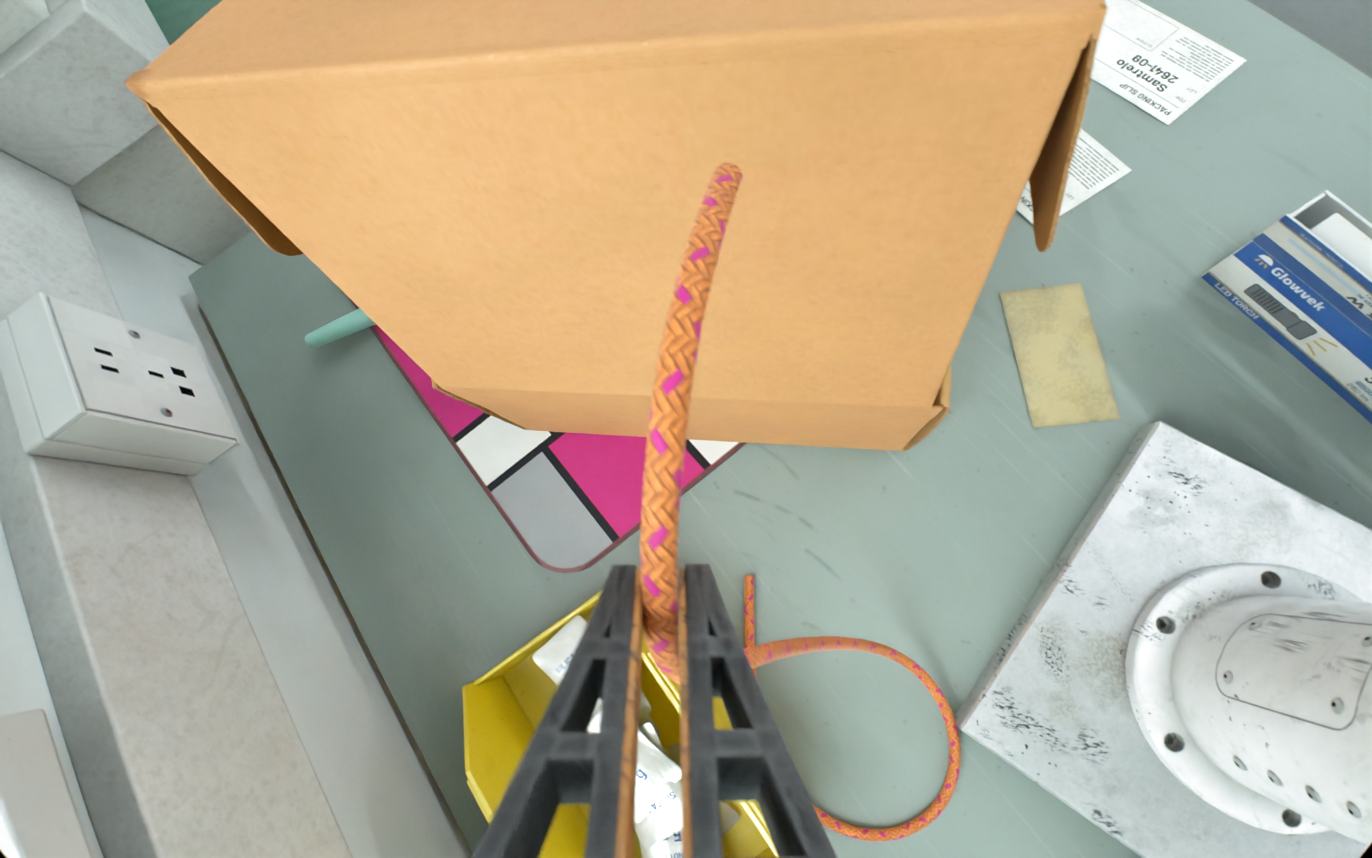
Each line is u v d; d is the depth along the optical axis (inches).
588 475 15.23
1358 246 10.22
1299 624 9.06
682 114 5.60
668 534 3.42
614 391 10.81
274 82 5.82
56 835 7.56
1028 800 11.84
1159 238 14.52
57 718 9.29
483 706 12.81
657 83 5.35
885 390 9.56
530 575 14.95
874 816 12.24
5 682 9.01
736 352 9.11
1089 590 12.08
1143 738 11.22
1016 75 4.85
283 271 19.15
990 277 15.00
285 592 15.24
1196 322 13.82
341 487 16.58
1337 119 14.54
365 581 15.68
